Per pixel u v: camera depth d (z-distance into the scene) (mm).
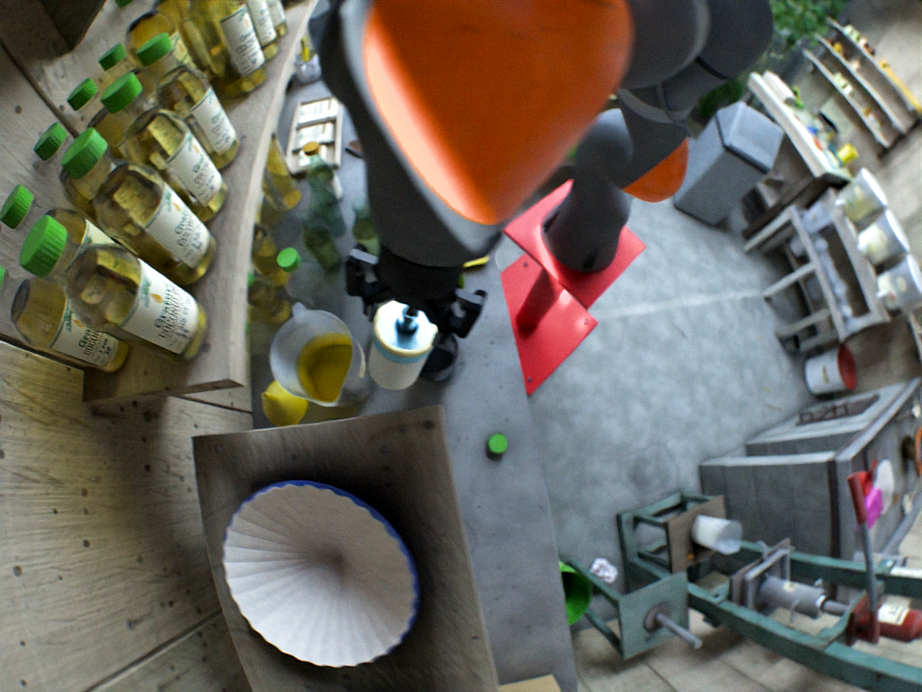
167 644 204
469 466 614
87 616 121
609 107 1324
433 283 269
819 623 549
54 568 112
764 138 1290
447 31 92
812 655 318
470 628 244
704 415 1595
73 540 148
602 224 790
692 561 1061
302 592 247
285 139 825
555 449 1508
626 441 1535
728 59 250
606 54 100
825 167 1155
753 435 1576
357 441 288
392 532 239
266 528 245
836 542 641
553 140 134
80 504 174
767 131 1264
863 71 788
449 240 204
